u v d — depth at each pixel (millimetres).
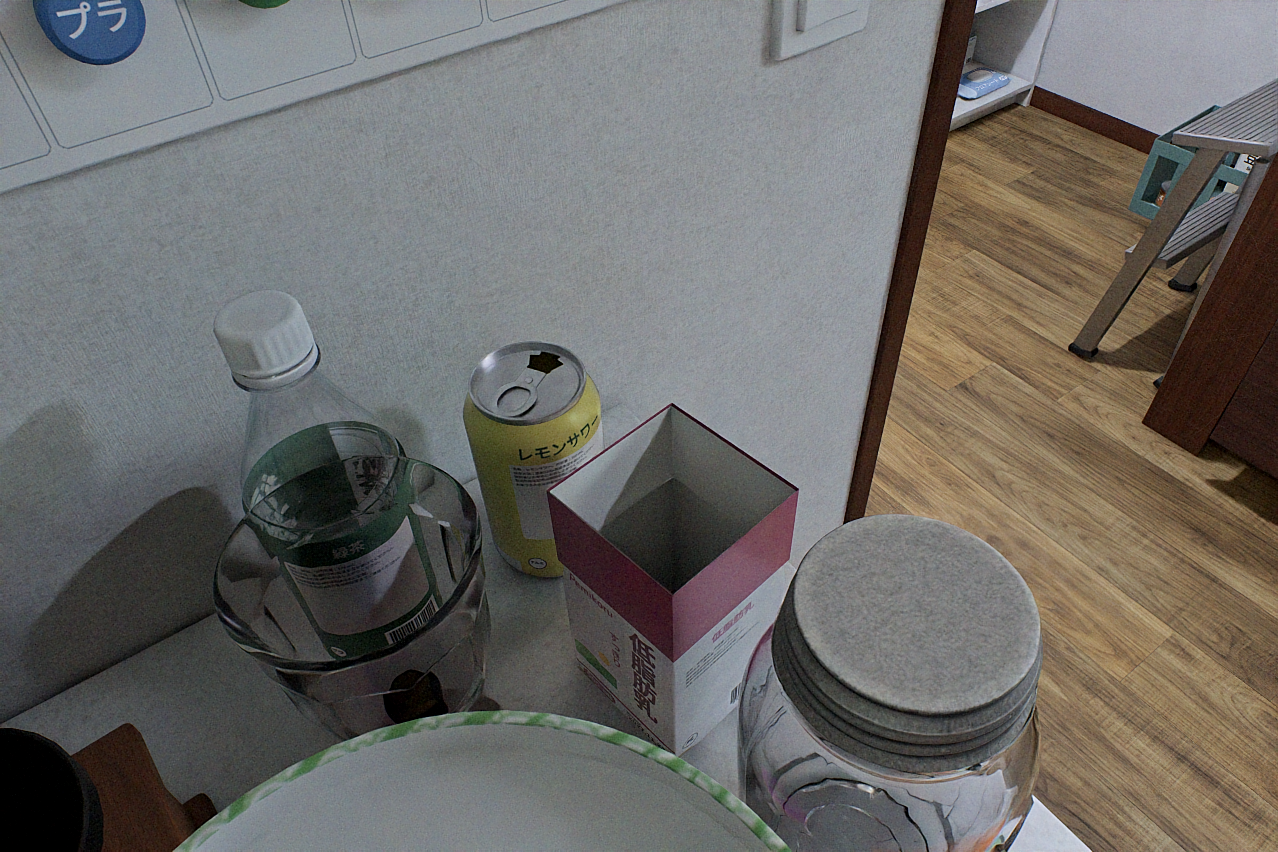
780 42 481
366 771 68
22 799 297
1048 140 2602
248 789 407
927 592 256
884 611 252
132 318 367
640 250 518
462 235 439
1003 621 247
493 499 439
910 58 562
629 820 65
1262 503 1630
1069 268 2159
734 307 601
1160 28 2355
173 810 325
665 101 466
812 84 524
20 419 363
